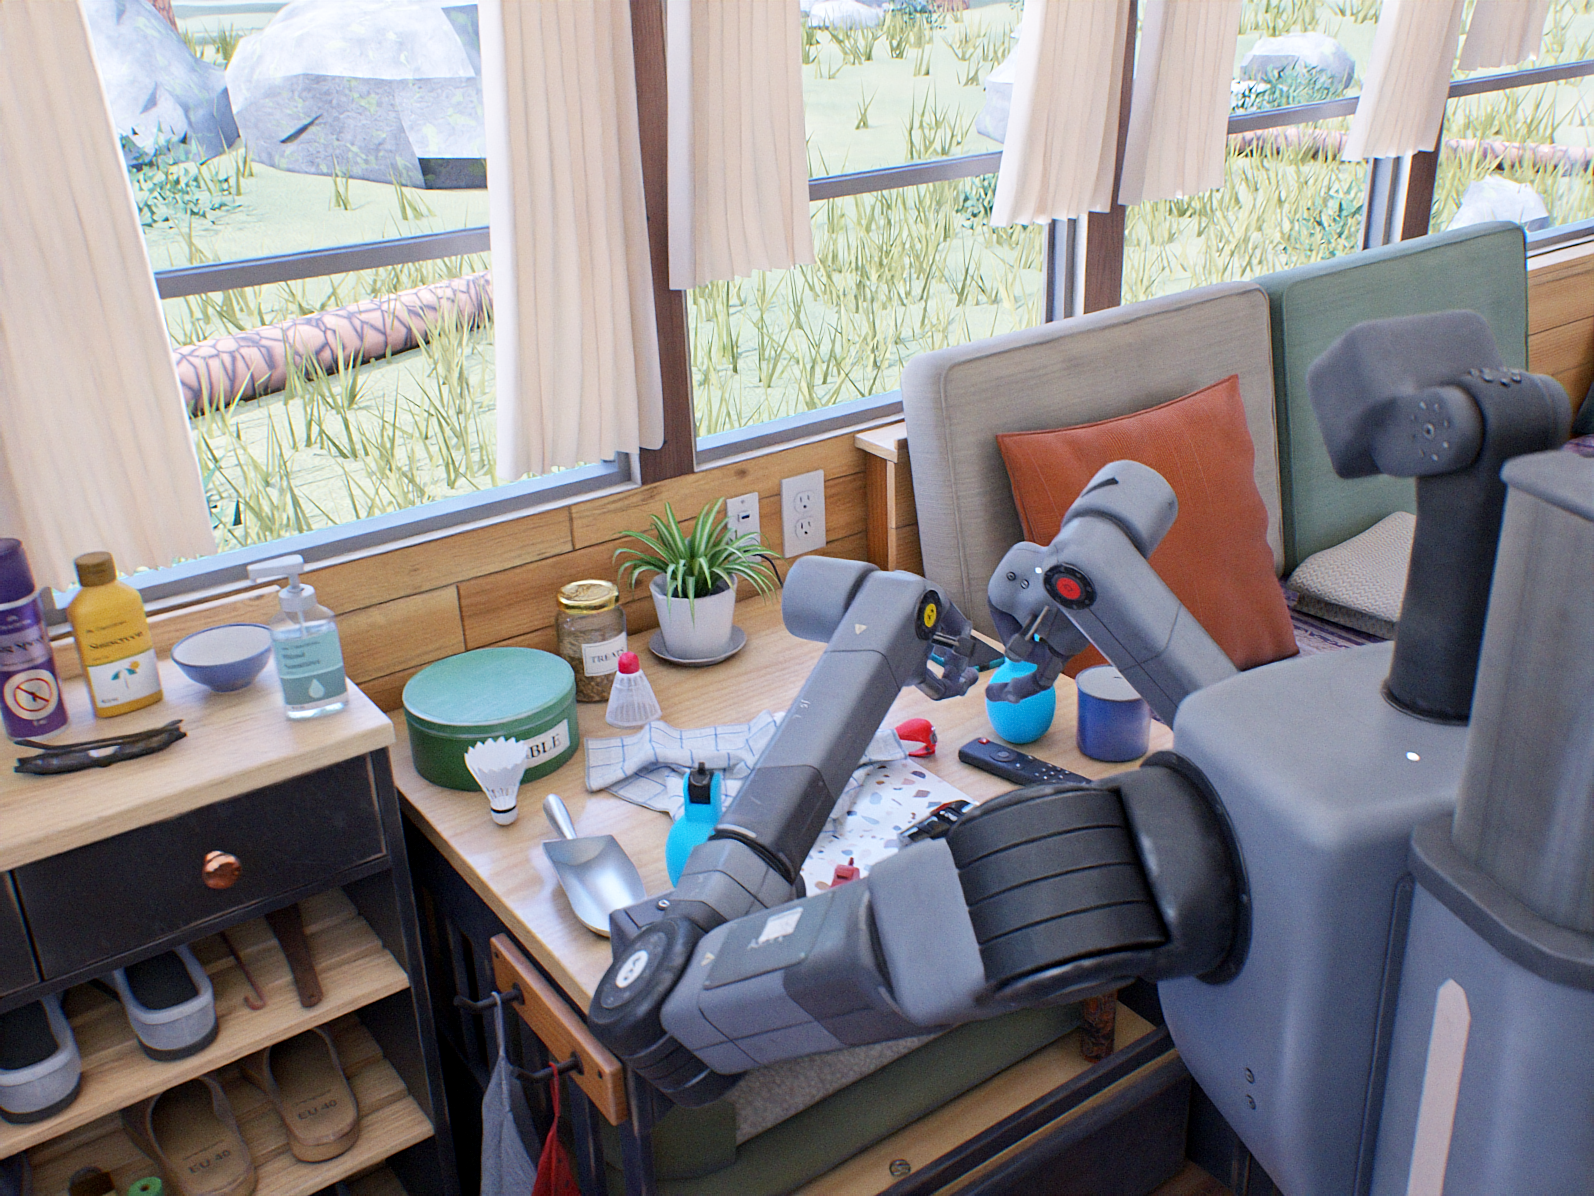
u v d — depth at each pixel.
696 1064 1.059
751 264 1.895
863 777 1.606
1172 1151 1.836
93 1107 1.423
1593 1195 0.699
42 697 1.439
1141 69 2.161
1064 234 2.267
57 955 1.352
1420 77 2.514
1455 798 0.781
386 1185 1.876
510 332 1.708
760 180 1.854
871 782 1.620
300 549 1.708
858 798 1.591
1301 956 0.793
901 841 1.465
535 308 1.709
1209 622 2.019
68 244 1.429
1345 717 0.855
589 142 1.690
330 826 1.469
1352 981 0.799
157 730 1.409
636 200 1.733
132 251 1.451
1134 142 2.203
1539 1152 0.692
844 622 1.323
